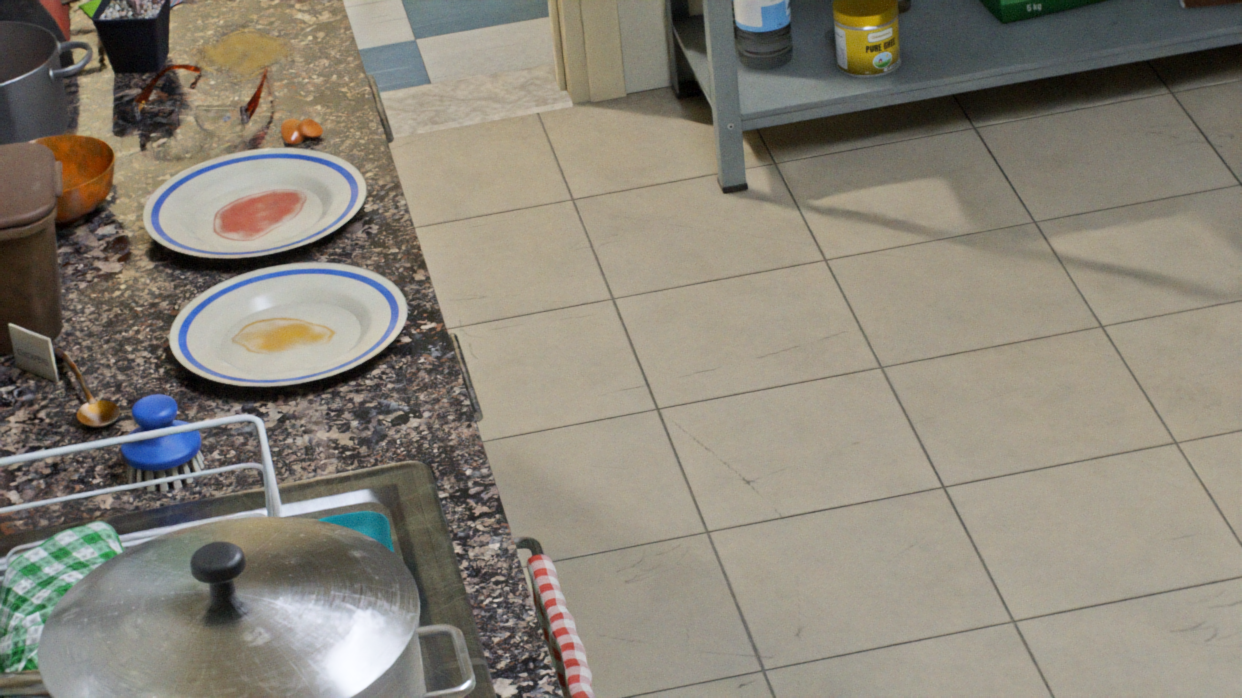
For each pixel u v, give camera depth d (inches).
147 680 82.76
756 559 188.07
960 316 207.38
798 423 199.13
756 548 188.95
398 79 241.11
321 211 151.15
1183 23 225.45
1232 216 214.32
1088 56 223.36
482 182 227.26
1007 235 214.97
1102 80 231.09
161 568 86.38
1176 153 221.72
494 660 122.37
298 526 87.88
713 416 200.61
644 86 236.02
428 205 225.31
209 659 82.99
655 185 224.94
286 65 163.98
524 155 229.88
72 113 161.85
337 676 82.68
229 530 87.84
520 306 213.28
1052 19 227.72
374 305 142.93
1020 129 226.41
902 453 195.48
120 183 155.48
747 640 181.92
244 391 139.36
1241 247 211.06
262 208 151.88
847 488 193.04
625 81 235.58
